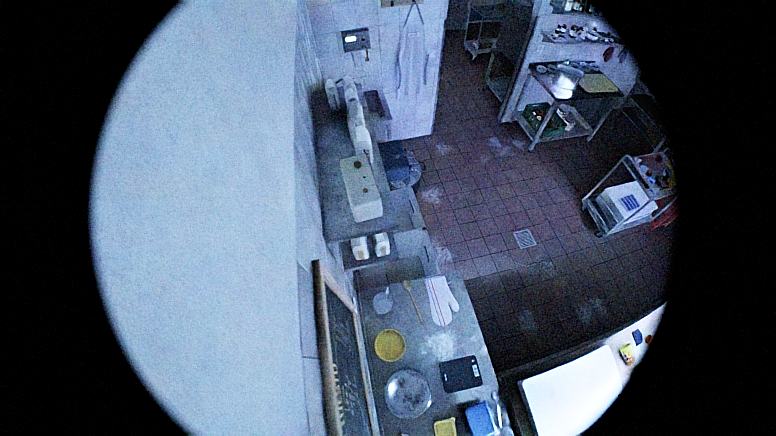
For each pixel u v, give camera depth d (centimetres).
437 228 285.3
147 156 19.7
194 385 19.3
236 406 24.1
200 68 30.1
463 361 141.1
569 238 270.1
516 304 239.0
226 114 36.2
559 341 218.5
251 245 37.2
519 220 285.0
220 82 35.5
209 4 32.9
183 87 26.1
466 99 399.1
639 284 236.7
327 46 234.8
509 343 221.7
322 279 67.5
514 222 284.0
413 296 163.5
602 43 244.7
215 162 31.3
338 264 117.2
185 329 20.4
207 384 21.0
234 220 33.6
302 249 63.9
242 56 45.6
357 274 203.5
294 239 59.0
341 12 211.3
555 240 270.1
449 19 490.0
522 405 126.5
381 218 97.4
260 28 59.8
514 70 305.3
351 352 92.7
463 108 387.9
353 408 72.8
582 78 276.5
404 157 229.9
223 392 22.8
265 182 47.9
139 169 18.6
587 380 120.6
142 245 17.7
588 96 262.0
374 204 88.3
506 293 245.1
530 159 330.1
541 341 220.1
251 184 41.4
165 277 19.5
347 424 61.0
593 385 118.7
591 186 303.6
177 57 25.0
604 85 270.7
